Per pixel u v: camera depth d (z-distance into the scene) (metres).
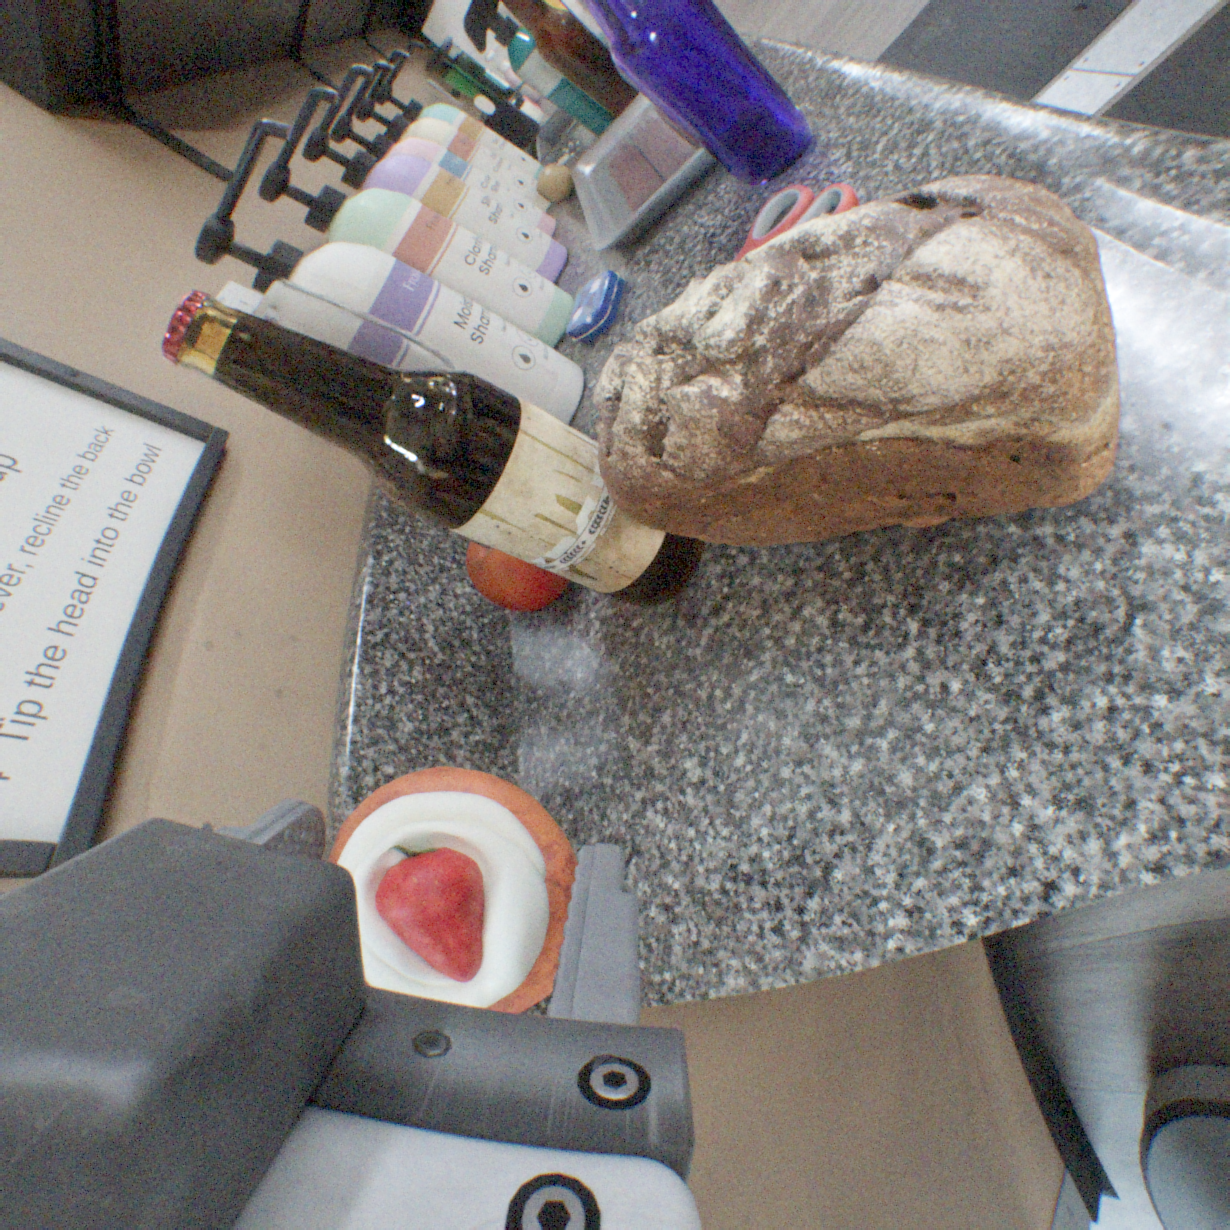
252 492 0.341
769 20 2.460
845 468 0.157
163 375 0.327
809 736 0.208
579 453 0.232
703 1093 0.321
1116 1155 0.597
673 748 0.255
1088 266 0.100
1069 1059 0.653
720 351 0.147
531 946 0.134
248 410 0.368
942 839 0.159
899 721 0.183
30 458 0.237
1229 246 0.135
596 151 0.607
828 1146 0.355
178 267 0.377
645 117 0.559
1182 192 0.148
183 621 0.271
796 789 0.204
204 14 0.494
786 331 0.135
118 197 0.368
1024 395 0.108
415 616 0.357
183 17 0.465
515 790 0.163
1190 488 0.130
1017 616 0.163
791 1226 0.300
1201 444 0.130
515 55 0.574
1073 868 0.128
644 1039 0.063
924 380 0.112
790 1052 0.388
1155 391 0.142
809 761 0.204
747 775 0.222
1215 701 0.114
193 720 0.252
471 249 0.426
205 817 0.233
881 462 0.149
